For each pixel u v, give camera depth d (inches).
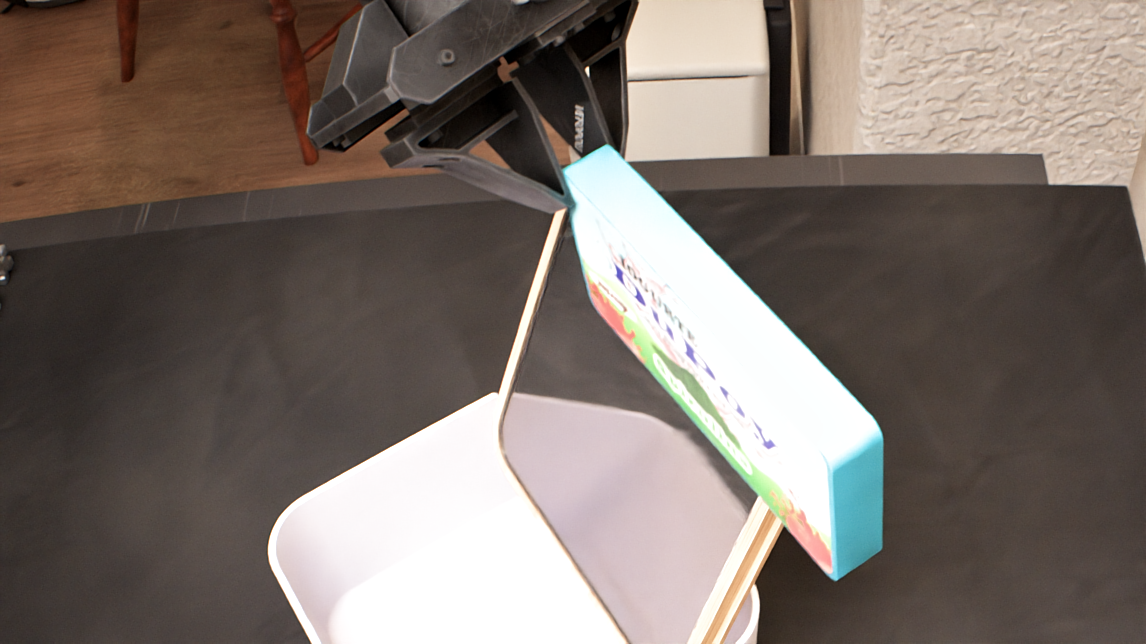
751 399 18.07
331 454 32.49
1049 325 34.57
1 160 78.04
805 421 17.21
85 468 32.22
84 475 32.14
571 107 19.21
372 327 34.07
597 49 19.39
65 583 30.90
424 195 36.08
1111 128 43.37
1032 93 41.97
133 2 75.86
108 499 31.87
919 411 33.37
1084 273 35.31
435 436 28.71
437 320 34.18
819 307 34.58
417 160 18.09
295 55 72.37
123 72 80.06
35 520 31.59
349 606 30.71
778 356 17.61
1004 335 34.39
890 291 34.85
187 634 30.45
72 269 34.86
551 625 30.66
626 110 19.34
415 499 29.79
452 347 33.84
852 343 34.14
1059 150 44.18
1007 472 32.74
